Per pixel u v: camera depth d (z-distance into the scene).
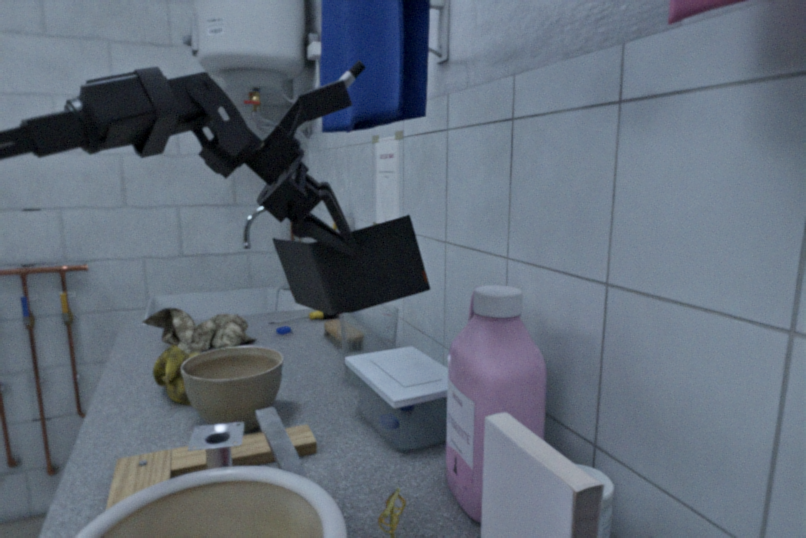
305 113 0.493
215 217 2.103
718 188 0.460
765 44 0.414
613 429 0.597
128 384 1.030
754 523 0.449
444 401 0.960
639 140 0.536
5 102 1.772
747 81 0.429
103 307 1.996
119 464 0.710
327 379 1.061
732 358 0.458
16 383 1.923
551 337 0.690
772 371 0.427
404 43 0.529
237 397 0.797
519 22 0.717
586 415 0.637
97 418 0.886
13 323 1.888
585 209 0.615
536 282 0.712
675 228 0.503
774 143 0.413
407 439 0.822
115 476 0.682
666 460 0.531
